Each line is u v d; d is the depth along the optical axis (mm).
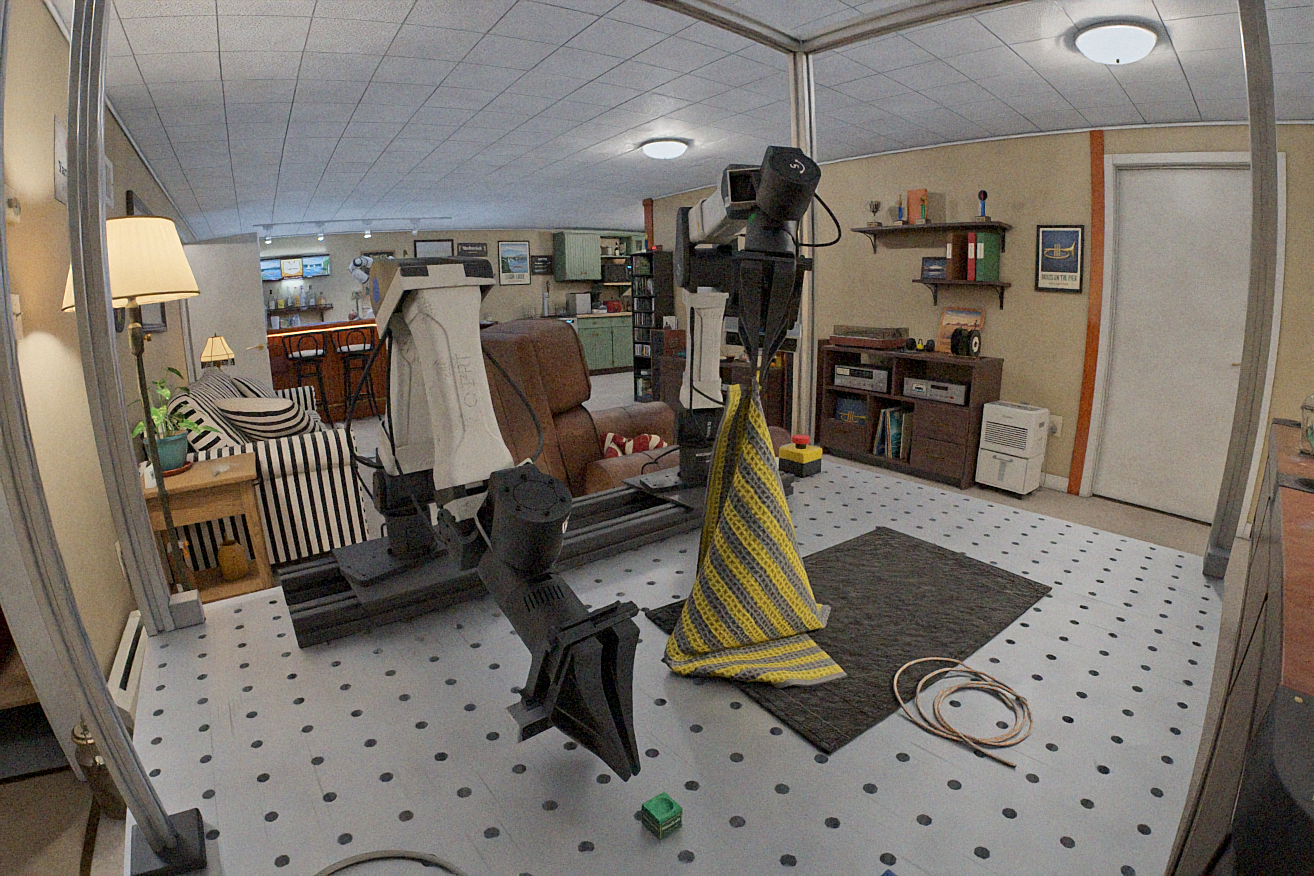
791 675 558
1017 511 983
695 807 420
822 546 893
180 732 469
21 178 1051
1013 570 763
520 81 2539
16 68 928
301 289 6712
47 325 1273
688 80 2603
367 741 491
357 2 1589
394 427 660
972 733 464
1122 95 2057
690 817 410
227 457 2138
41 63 1080
